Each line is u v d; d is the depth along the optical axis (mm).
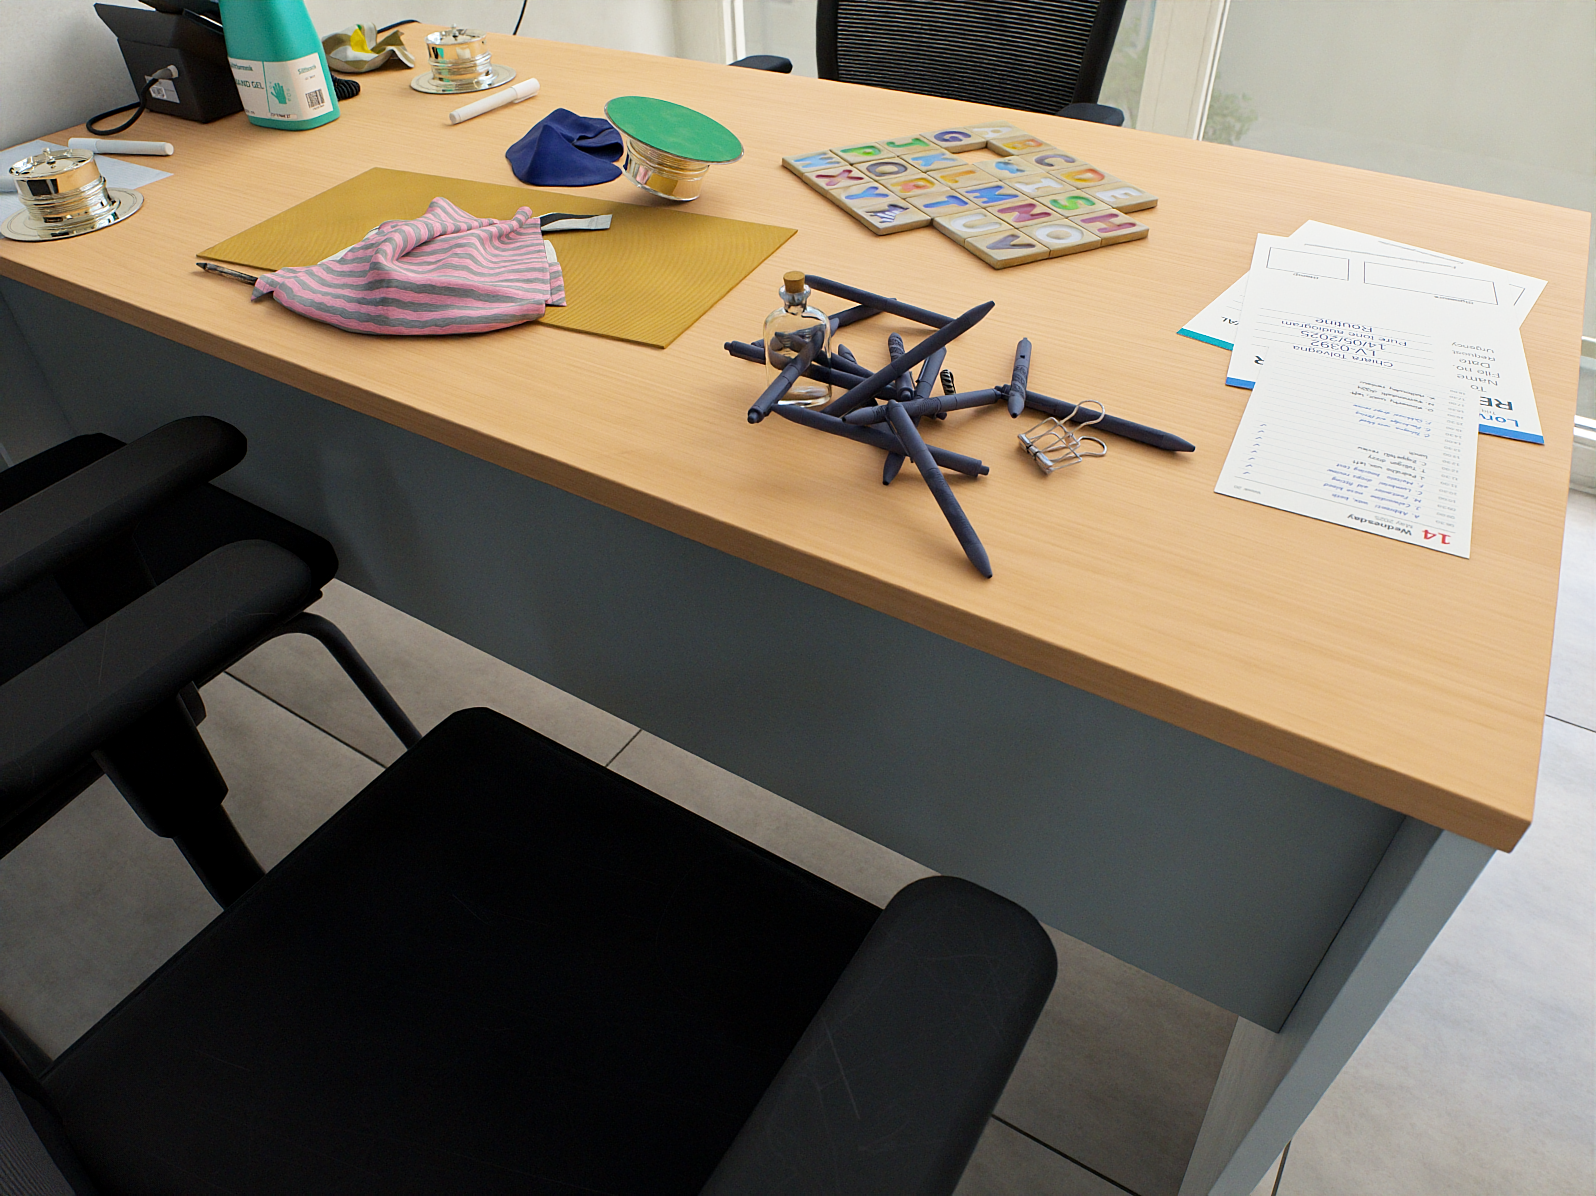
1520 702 518
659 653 936
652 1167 622
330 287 875
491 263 888
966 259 923
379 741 1505
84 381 1284
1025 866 832
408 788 845
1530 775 483
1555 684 1546
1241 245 941
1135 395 745
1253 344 797
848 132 1191
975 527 633
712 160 982
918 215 978
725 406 742
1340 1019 613
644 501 671
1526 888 1285
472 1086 667
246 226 1020
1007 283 885
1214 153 1127
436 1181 618
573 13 2098
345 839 811
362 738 1509
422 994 717
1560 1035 1141
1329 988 640
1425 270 896
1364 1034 610
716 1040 680
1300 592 584
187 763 740
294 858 810
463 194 1061
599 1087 664
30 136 1278
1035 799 779
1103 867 783
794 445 703
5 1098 567
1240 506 645
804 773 923
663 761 1469
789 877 788
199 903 1304
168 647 687
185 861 1352
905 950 515
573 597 958
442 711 1547
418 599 1128
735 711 924
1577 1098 1088
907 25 1767
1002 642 575
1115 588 589
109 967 1237
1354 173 1080
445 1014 706
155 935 1270
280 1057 681
